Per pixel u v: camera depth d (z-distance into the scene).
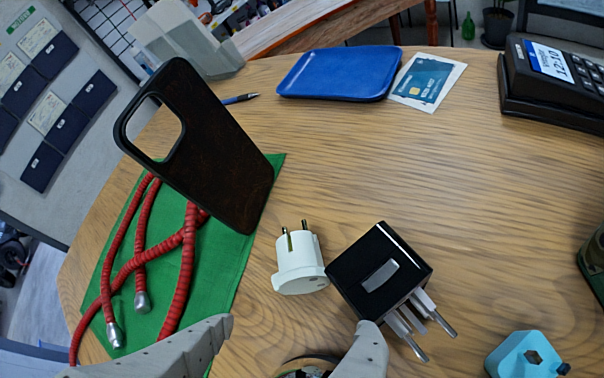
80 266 0.380
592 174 0.128
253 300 0.211
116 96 1.245
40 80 0.816
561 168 0.147
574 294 0.102
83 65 1.013
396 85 0.277
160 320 0.237
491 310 0.131
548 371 0.075
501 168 0.176
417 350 0.100
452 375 0.121
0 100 0.654
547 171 0.153
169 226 0.311
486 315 0.131
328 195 0.238
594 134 0.136
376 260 0.117
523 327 0.114
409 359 0.139
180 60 0.154
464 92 0.232
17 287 3.286
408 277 0.106
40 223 0.975
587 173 0.131
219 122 0.196
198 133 0.178
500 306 0.129
